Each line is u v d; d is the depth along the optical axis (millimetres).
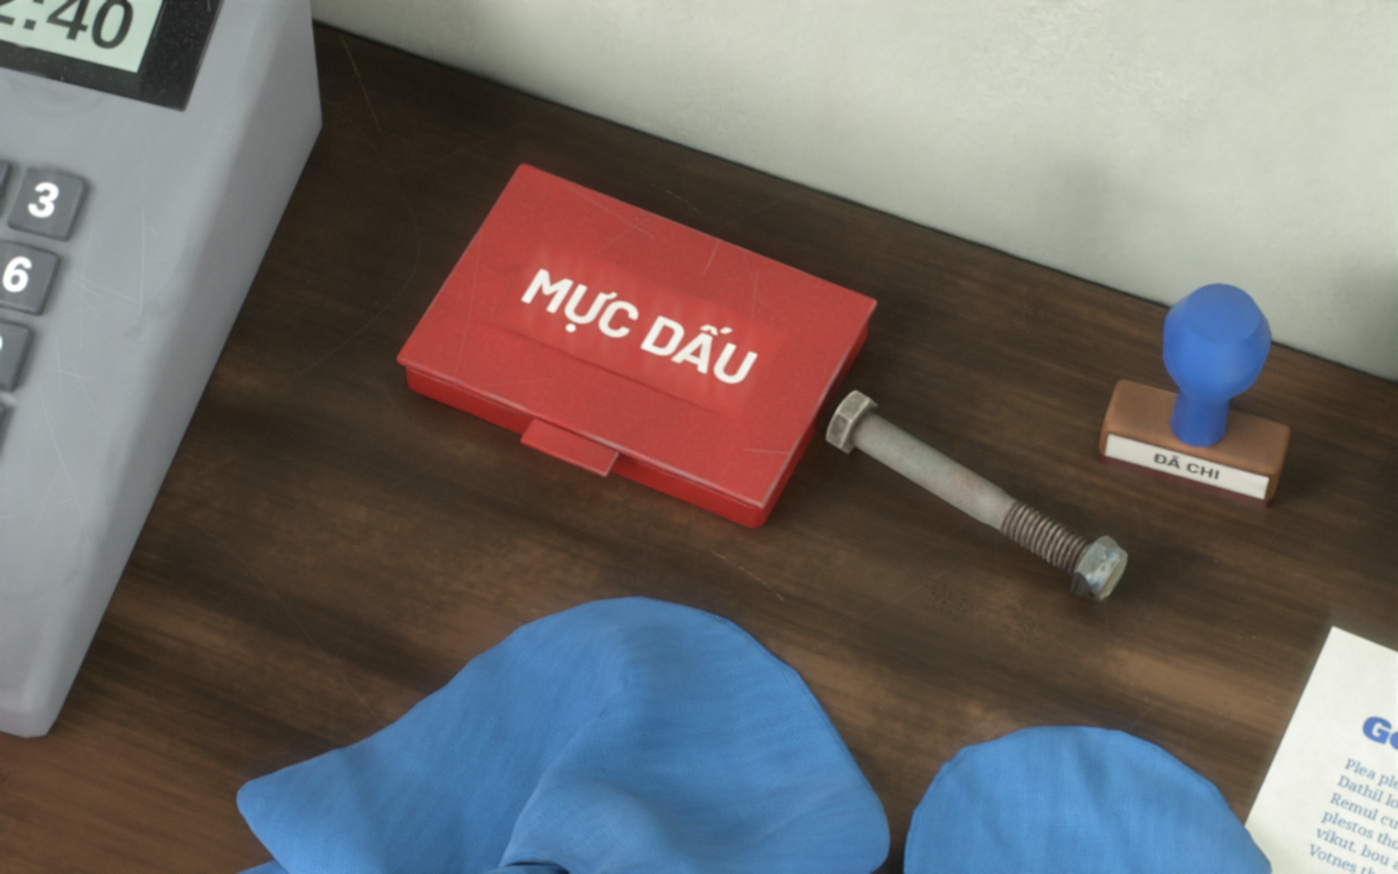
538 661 907
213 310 941
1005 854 881
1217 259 956
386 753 889
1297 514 939
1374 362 963
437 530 933
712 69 977
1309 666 914
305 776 879
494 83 1020
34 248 916
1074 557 917
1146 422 933
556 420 935
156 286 914
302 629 917
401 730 895
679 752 888
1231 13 883
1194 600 925
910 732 902
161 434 923
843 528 935
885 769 896
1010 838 884
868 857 866
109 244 918
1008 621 920
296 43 955
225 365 961
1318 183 918
